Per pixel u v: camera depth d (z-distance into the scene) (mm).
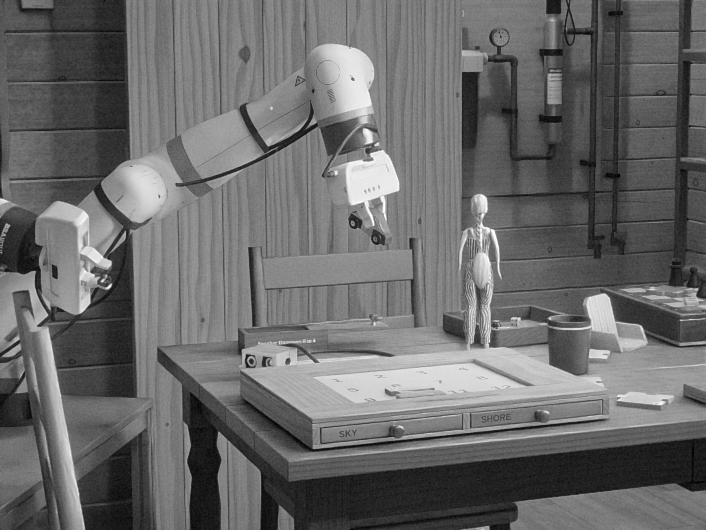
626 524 4161
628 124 5792
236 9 3659
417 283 3169
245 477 3825
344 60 2705
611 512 4268
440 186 4040
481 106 5562
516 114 5511
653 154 5844
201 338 3712
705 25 5737
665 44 5799
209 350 2833
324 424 2125
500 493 2264
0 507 2475
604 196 5799
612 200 5759
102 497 3944
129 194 2728
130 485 3964
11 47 3719
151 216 2822
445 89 4012
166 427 3690
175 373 2731
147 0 3534
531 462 2274
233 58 3670
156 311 3639
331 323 3108
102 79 3805
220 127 2881
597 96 5712
